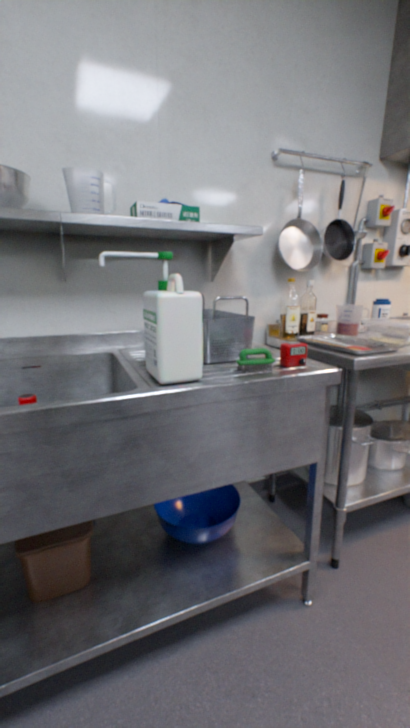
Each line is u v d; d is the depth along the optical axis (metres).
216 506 1.429
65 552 1.030
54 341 1.293
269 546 1.256
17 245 1.198
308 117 1.526
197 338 0.882
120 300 1.373
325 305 1.789
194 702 0.969
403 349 1.319
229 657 1.079
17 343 1.246
